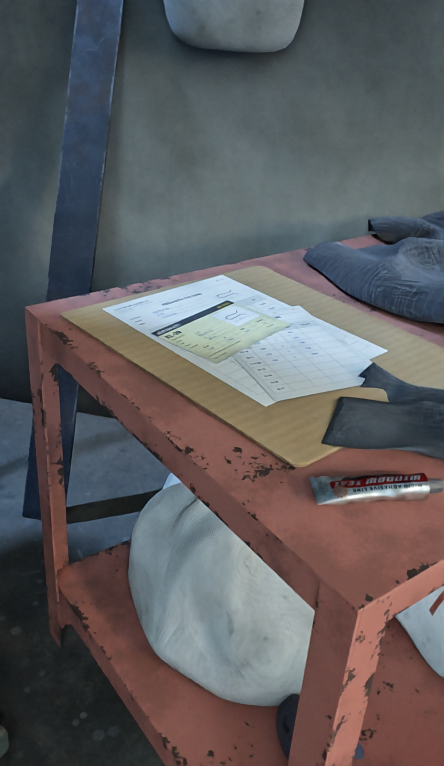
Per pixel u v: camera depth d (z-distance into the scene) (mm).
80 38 1349
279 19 1205
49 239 1615
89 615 1086
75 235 1390
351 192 1411
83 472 1615
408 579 541
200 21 1222
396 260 1013
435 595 1045
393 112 1325
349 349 857
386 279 965
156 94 1411
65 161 1379
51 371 992
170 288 997
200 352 829
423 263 1086
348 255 1060
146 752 1048
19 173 1557
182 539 963
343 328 911
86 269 1393
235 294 989
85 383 835
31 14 1395
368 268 1009
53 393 1010
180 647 967
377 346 870
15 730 1067
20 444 1695
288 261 1128
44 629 1230
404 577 543
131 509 1514
